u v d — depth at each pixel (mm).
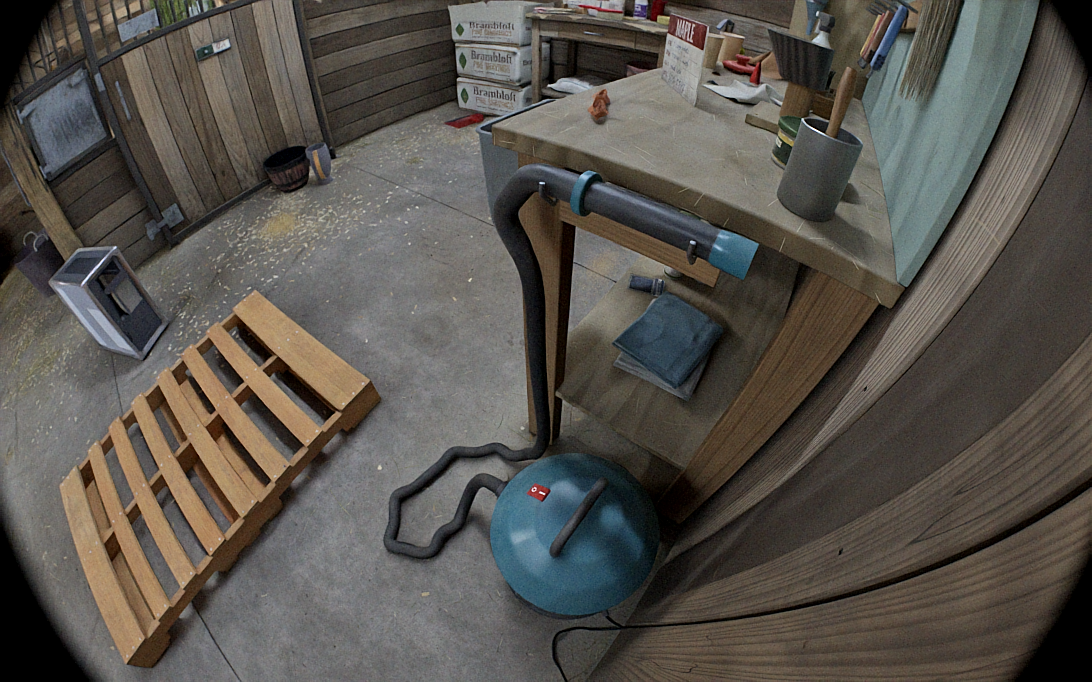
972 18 197
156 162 1476
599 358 985
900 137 435
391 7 2307
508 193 481
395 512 934
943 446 160
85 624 463
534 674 698
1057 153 104
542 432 875
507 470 1068
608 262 1704
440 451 1097
